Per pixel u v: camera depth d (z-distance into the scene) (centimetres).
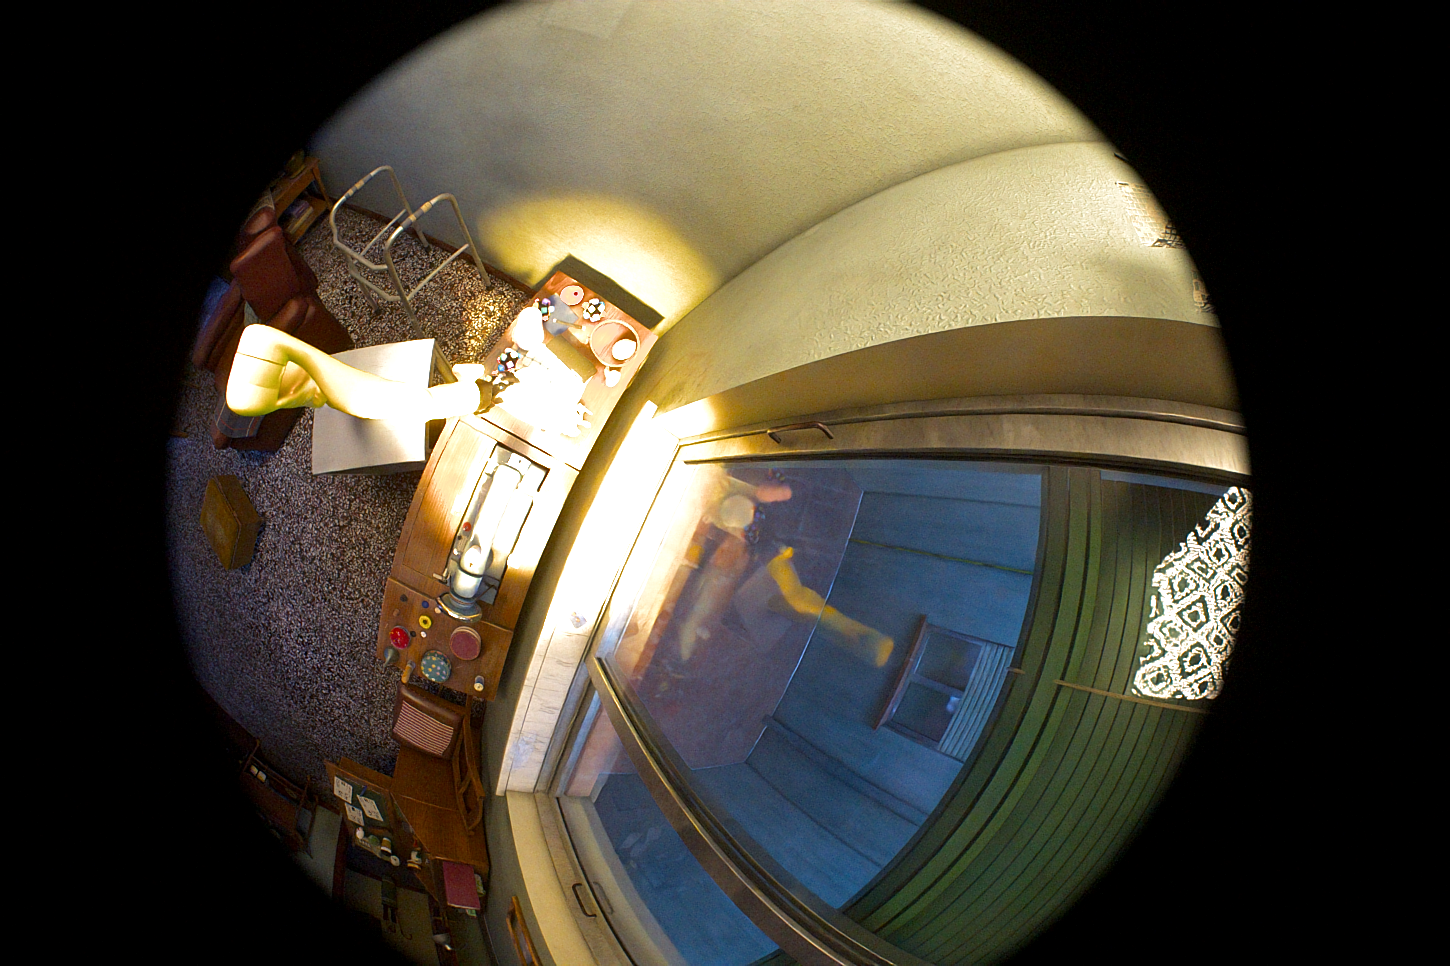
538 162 46.9
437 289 96.4
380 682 91.5
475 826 53.7
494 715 96.8
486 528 59.5
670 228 73.1
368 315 73.9
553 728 62.7
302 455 61.8
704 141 39.6
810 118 26.1
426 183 41.9
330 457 43.8
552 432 83.7
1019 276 12.2
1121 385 7.5
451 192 52.3
